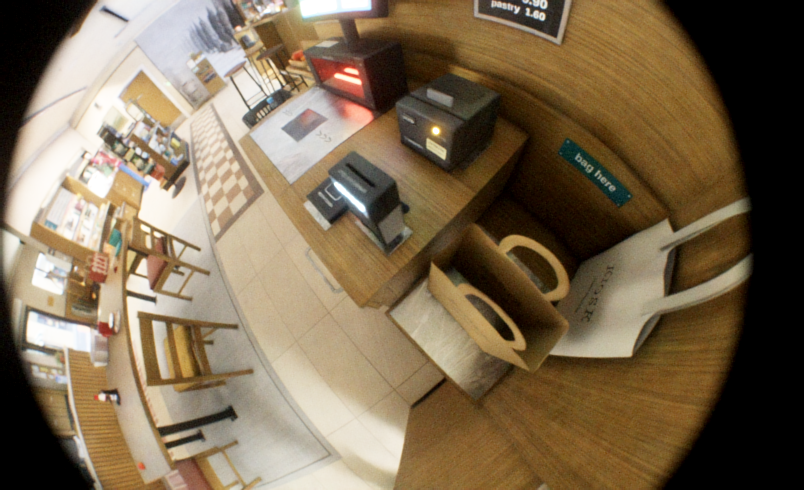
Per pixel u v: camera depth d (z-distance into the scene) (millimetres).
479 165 430
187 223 1979
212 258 1672
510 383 436
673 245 139
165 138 2299
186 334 923
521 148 453
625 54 109
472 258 473
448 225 414
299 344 1255
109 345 720
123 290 853
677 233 130
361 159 274
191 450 996
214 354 1330
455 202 410
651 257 192
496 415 361
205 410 1156
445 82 378
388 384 1077
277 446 996
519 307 408
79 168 1301
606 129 254
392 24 463
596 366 214
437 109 351
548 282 553
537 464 153
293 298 1376
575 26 150
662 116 114
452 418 548
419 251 391
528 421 259
